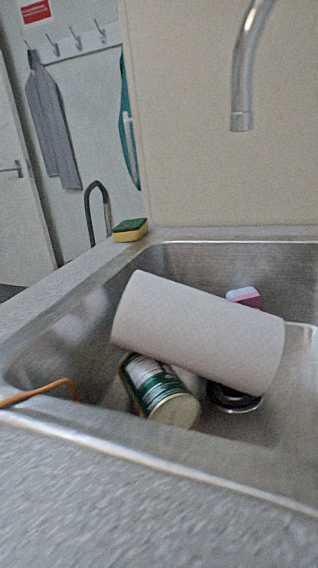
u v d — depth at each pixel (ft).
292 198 2.263
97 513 0.678
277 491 0.662
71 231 7.610
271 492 0.661
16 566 0.626
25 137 7.011
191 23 2.060
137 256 2.159
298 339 2.023
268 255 2.083
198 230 2.498
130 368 1.605
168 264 2.379
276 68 1.989
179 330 1.466
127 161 5.964
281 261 2.065
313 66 1.922
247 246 2.114
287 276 2.084
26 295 1.756
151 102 2.352
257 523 0.627
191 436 0.813
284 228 2.275
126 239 2.423
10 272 8.143
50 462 0.802
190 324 1.466
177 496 0.690
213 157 2.349
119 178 6.570
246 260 2.150
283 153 2.168
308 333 2.066
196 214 2.574
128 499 0.696
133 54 2.262
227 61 2.069
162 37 2.151
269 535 0.609
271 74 2.010
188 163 2.434
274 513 0.639
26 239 7.417
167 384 1.432
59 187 7.219
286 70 1.975
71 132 6.551
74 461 0.797
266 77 2.026
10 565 0.629
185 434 0.820
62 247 7.924
